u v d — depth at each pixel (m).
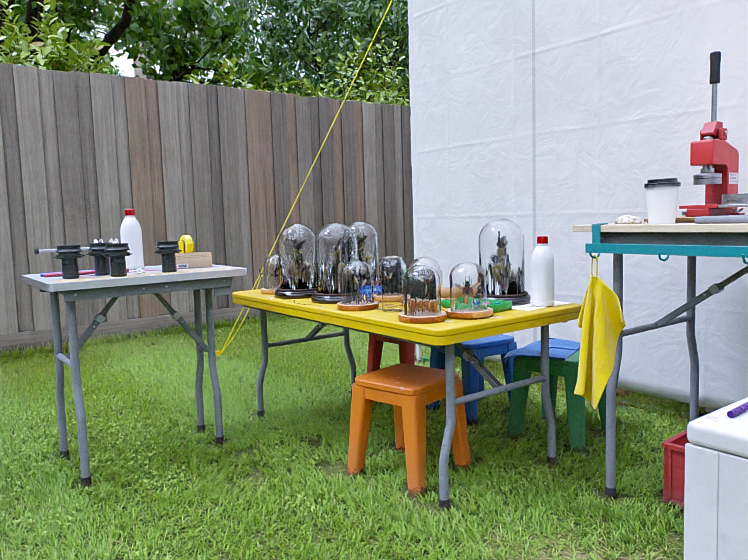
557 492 1.745
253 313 4.785
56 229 3.957
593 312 1.629
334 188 5.158
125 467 2.029
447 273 3.150
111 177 4.122
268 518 1.671
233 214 4.644
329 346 3.754
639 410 2.420
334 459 2.063
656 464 1.960
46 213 3.907
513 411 2.207
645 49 2.257
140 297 4.276
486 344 2.389
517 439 2.208
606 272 2.449
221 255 4.620
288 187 4.904
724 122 2.068
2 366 3.547
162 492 1.833
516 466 1.975
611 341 1.618
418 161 3.251
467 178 2.989
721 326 2.126
